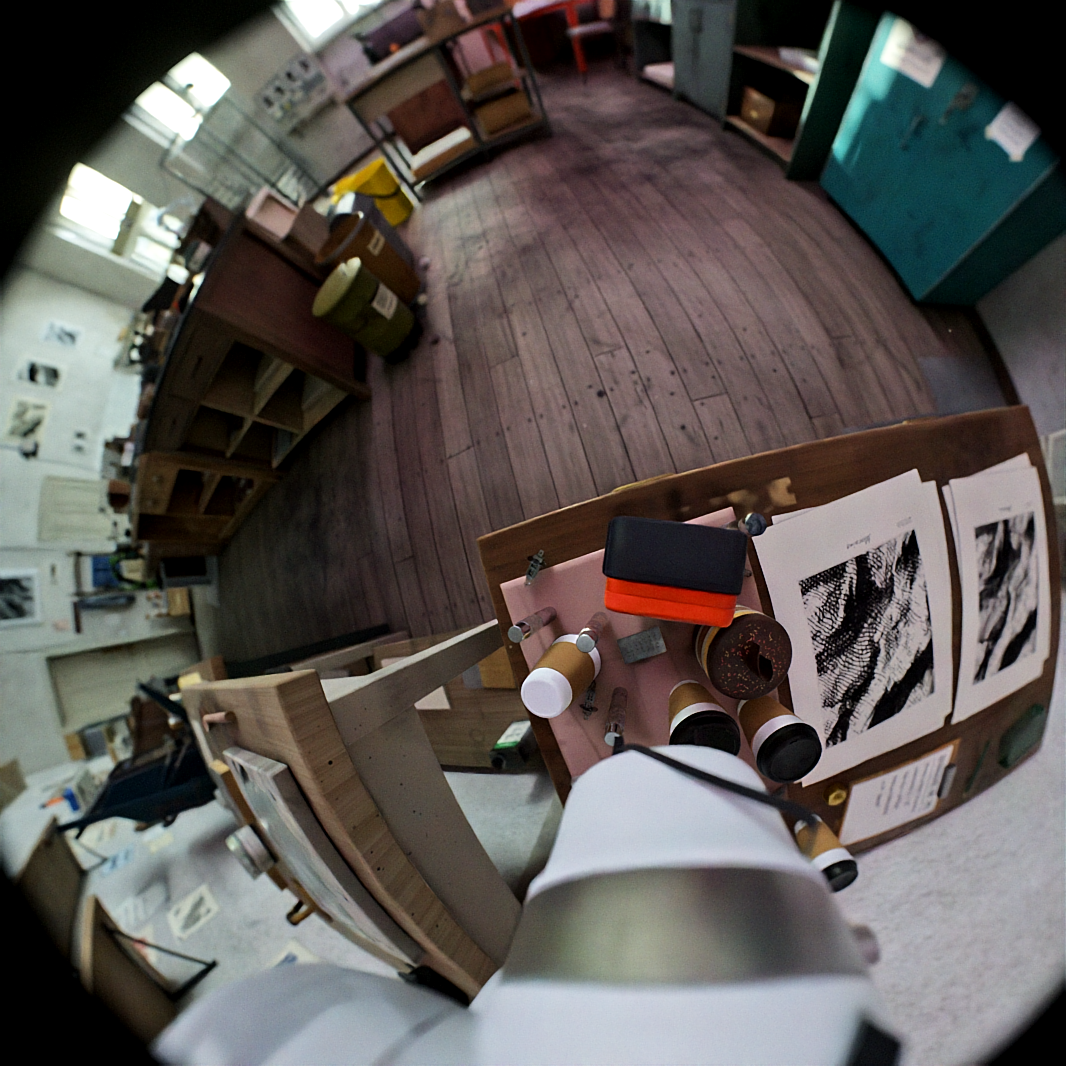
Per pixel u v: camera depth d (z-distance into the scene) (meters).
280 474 1.353
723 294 0.762
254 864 0.195
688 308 0.802
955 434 0.192
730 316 0.768
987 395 0.474
